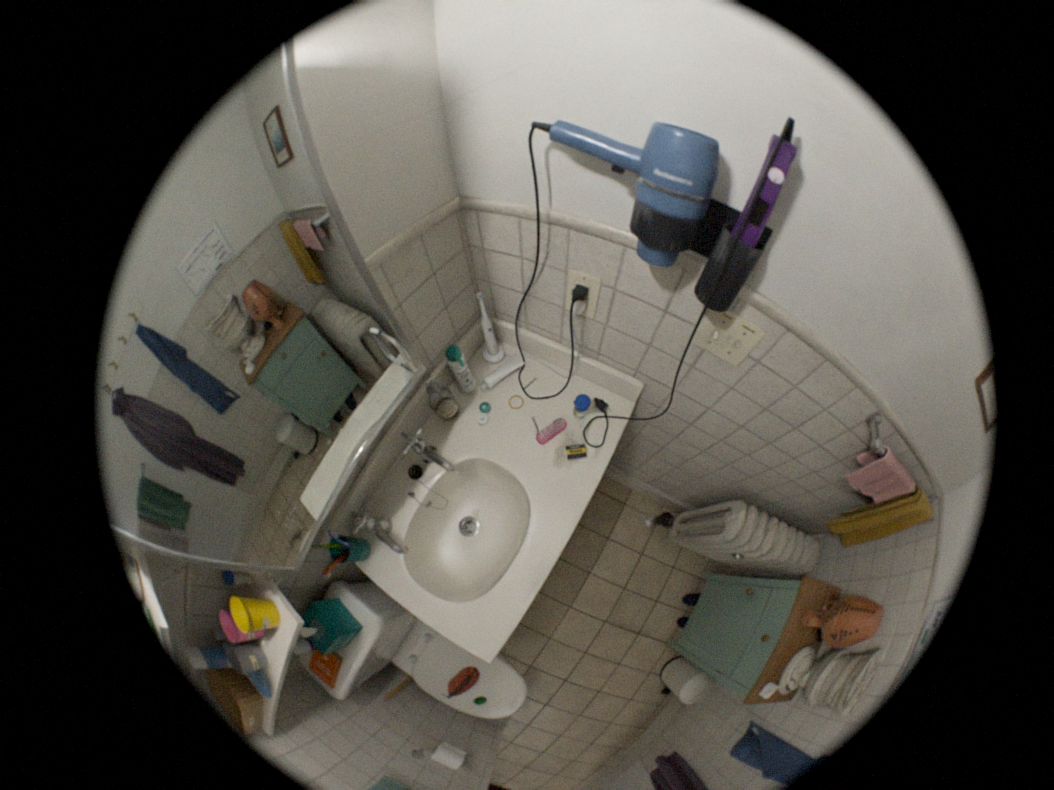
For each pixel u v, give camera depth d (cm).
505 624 51.4
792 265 26.2
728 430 65.6
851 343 26.5
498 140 31.8
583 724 82.1
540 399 76.5
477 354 83.1
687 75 12.0
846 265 19.2
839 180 11.0
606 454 69.8
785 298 31.0
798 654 37.0
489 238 53.8
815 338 31.2
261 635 18.8
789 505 75.0
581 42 11.9
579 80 18.4
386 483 65.5
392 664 85.0
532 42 13.1
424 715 59.4
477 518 76.4
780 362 40.5
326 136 15.7
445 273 56.7
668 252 31.0
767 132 13.3
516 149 32.6
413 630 80.1
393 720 46.6
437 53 14.9
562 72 17.7
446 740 48.5
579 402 66.6
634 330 57.1
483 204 45.2
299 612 43.1
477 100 24.8
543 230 46.3
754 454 66.5
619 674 98.4
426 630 80.7
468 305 71.3
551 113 24.8
